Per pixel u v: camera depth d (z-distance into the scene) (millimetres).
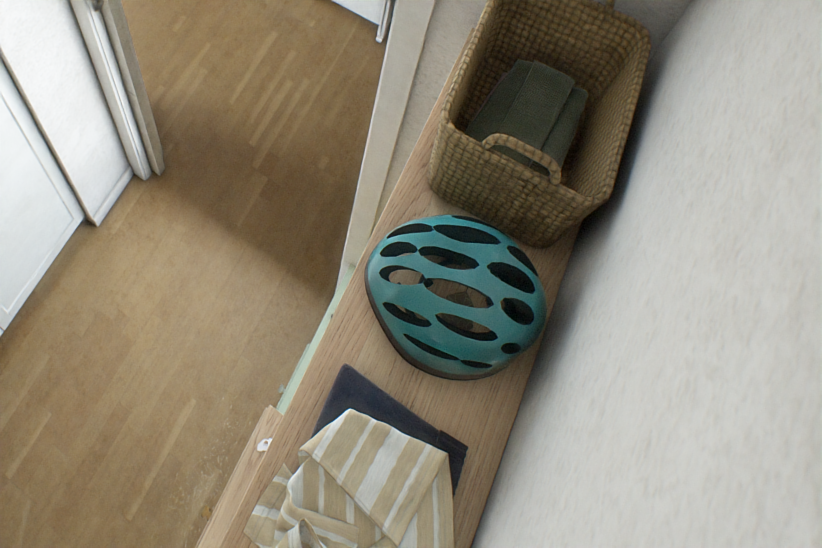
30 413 2285
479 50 887
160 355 2365
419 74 1225
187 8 3096
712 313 411
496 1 870
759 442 308
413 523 704
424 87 1243
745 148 470
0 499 2162
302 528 700
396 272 863
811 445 273
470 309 714
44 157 2145
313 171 2687
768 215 395
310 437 758
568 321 737
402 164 1477
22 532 2117
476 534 721
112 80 2145
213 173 2695
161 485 2170
